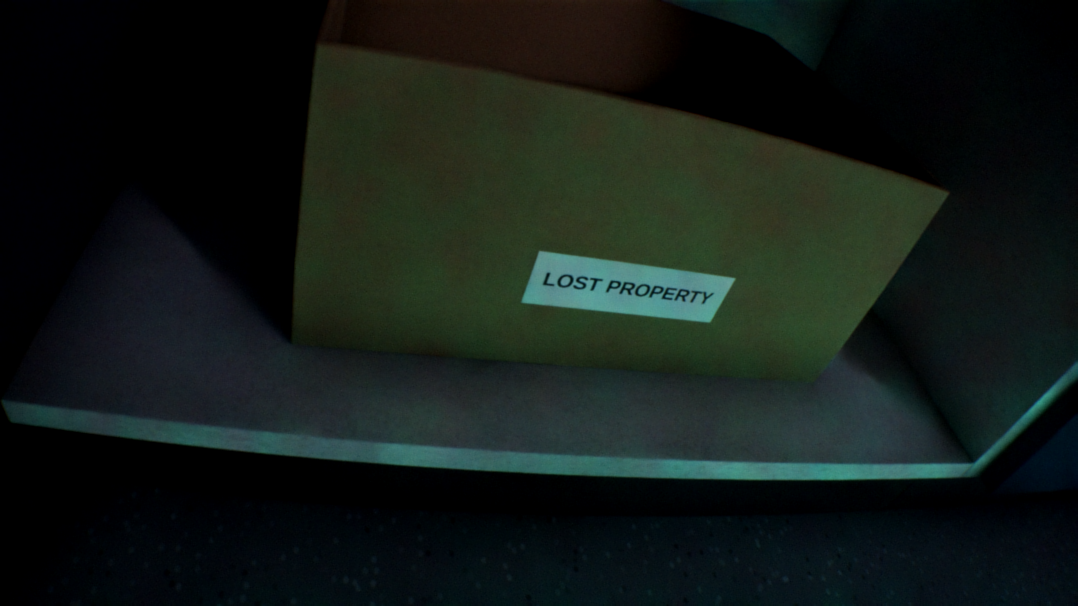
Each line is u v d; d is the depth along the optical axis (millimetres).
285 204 443
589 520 461
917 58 526
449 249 324
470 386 365
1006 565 530
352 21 473
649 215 329
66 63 290
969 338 459
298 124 531
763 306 390
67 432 339
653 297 369
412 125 275
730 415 405
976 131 462
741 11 621
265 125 516
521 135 287
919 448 434
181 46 486
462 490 420
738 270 366
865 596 467
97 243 364
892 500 532
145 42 401
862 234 362
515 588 406
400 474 400
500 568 415
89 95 328
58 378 288
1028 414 403
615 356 399
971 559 525
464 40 500
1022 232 417
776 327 406
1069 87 381
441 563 406
